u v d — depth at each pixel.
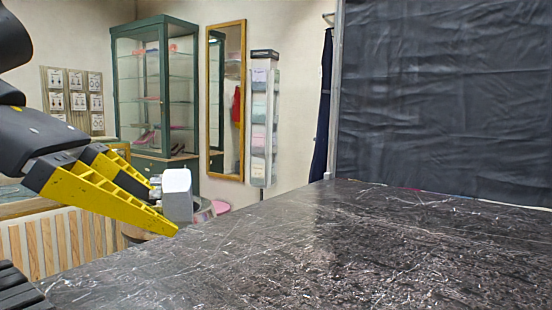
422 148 0.763
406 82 0.761
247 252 0.410
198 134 3.210
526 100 0.632
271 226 0.506
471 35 0.677
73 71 1.302
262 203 0.631
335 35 0.829
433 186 0.752
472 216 0.578
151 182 0.249
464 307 0.302
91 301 0.295
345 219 0.547
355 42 0.833
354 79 0.847
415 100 0.758
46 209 1.151
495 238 0.476
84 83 1.344
